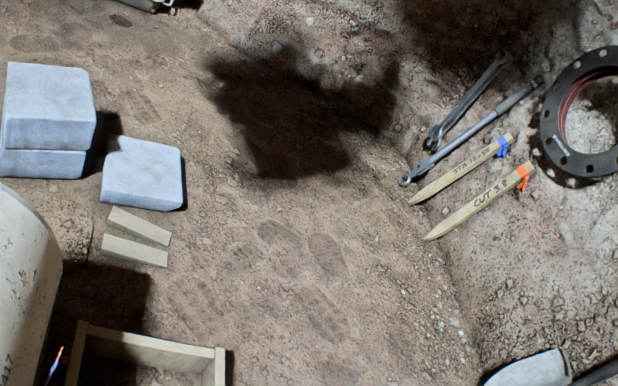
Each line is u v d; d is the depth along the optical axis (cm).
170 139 123.6
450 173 154.7
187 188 114.1
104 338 67.8
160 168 107.1
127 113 122.1
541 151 130.9
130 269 89.2
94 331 67.5
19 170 87.3
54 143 86.8
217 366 74.3
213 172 123.1
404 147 188.5
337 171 154.6
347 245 129.7
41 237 45.8
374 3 167.3
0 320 36.1
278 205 127.3
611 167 100.6
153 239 96.4
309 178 143.7
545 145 122.6
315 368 94.4
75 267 82.1
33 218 45.1
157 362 75.3
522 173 131.1
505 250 128.5
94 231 90.7
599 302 98.2
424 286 133.5
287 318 100.8
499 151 143.5
